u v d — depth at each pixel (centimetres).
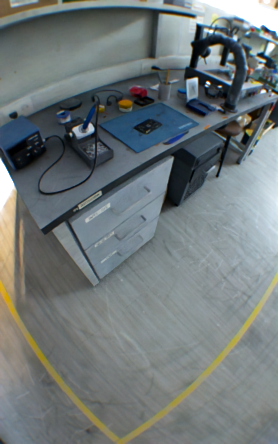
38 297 106.1
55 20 42.8
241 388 79.4
